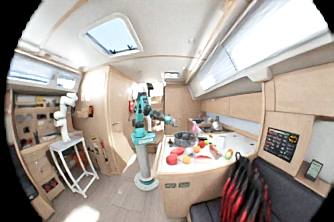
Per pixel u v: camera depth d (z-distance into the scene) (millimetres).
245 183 212
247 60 397
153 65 1113
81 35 206
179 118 2339
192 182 387
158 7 251
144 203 586
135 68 1145
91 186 497
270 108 351
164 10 279
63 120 381
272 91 324
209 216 263
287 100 212
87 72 798
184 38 570
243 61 441
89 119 872
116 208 384
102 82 857
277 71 250
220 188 422
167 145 752
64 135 371
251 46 304
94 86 844
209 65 925
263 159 364
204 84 1311
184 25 417
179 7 259
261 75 354
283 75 223
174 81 2016
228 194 220
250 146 568
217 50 640
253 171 265
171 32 496
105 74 850
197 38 556
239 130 952
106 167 867
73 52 304
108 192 560
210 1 187
